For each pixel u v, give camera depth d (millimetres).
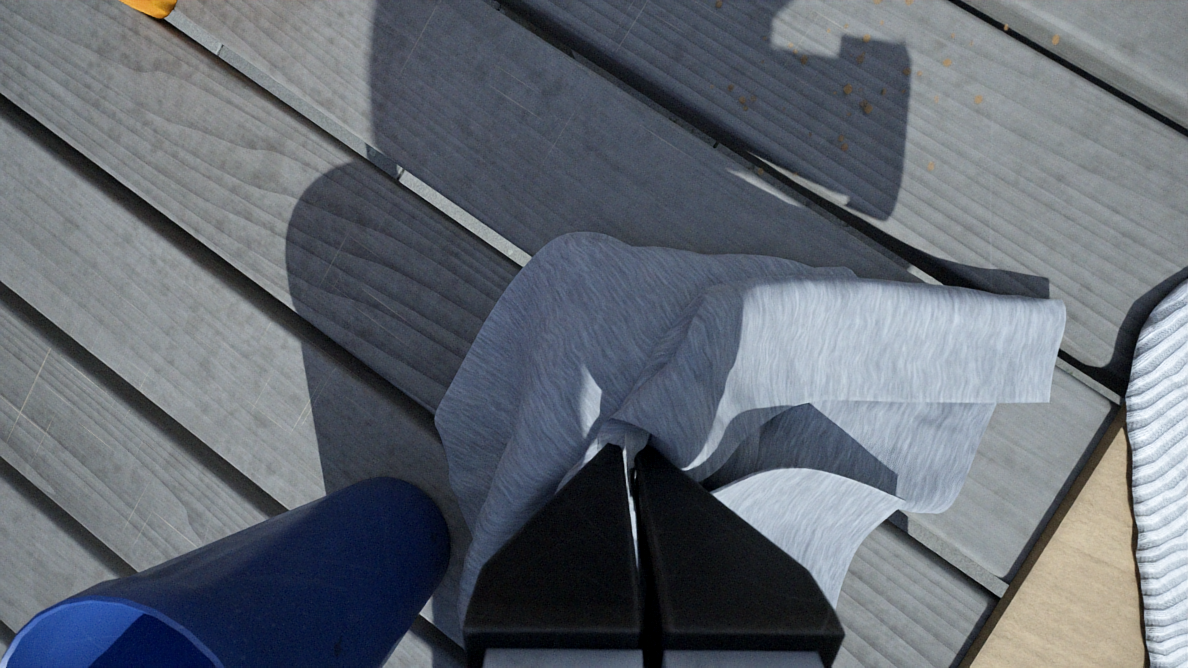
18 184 211
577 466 138
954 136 150
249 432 201
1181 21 139
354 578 134
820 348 152
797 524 158
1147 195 143
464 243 179
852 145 155
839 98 155
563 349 143
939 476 155
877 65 152
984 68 148
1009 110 147
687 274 145
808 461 161
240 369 200
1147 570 144
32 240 212
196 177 196
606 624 67
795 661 67
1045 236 148
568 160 171
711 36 160
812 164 158
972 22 147
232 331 199
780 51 157
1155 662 146
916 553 162
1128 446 146
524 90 171
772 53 157
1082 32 143
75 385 214
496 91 173
